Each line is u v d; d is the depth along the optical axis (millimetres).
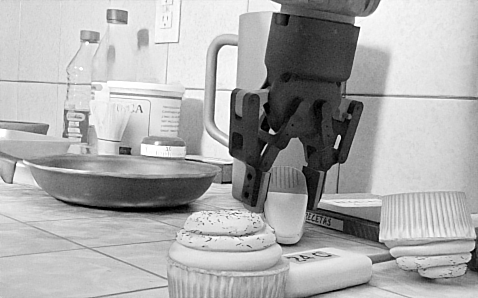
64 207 658
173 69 1166
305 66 543
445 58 771
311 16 541
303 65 543
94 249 483
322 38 538
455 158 760
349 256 430
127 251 483
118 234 542
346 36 545
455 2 763
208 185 700
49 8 1519
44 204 669
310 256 420
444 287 446
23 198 699
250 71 775
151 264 448
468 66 750
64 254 462
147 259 462
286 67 548
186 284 318
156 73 1205
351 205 679
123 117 1009
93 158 802
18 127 1314
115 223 589
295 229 542
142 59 1239
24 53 1614
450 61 766
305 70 543
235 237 316
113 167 810
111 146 961
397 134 817
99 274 415
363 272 429
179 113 1052
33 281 392
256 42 768
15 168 709
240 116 551
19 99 1634
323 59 542
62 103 1472
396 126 819
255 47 769
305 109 565
